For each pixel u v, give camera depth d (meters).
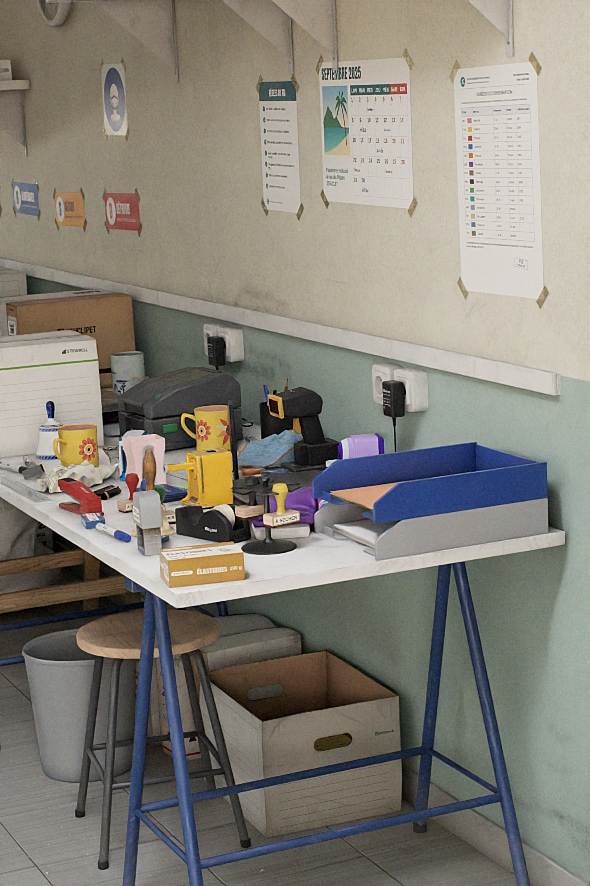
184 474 4.025
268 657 4.466
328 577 3.161
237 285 4.640
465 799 3.843
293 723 3.901
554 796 3.511
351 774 3.973
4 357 4.293
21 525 5.699
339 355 4.145
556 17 3.197
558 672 3.444
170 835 3.962
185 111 4.823
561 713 3.452
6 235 6.507
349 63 3.932
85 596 5.288
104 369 5.242
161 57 4.817
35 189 6.121
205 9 4.620
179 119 4.868
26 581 5.692
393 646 4.068
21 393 4.321
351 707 3.948
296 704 4.332
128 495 3.840
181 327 5.032
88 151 5.580
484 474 3.265
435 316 3.719
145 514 3.299
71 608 5.803
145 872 3.777
